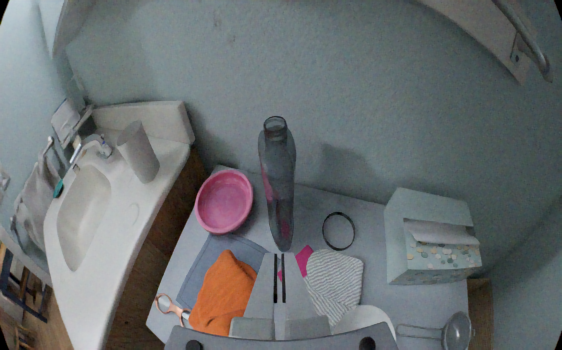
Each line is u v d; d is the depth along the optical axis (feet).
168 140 1.294
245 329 0.208
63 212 0.945
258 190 1.231
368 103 0.769
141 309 0.810
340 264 0.901
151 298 0.919
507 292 0.721
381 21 0.516
